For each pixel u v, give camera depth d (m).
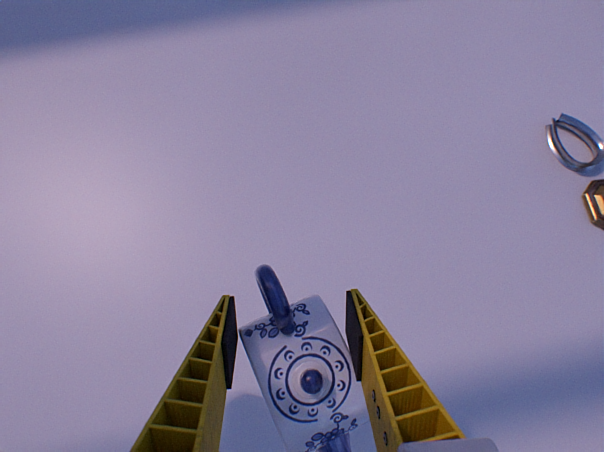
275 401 0.176
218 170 0.373
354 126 0.387
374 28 0.425
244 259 0.345
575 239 0.347
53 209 0.363
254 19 0.431
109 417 0.307
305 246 0.348
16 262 0.347
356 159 0.375
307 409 0.179
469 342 0.321
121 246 0.351
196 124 0.390
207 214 0.359
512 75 0.403
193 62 0.414
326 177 0.370
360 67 0.409
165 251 0.349
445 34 0.421
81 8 0.440
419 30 0.424
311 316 0.191
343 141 0.382
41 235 0.355
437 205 0.359
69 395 0.312
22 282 0.342
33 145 0.385
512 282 0.336
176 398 0.141
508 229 0.351
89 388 0.313
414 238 0.349
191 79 0.407
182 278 0.341
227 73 0.409
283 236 0.352
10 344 0.325
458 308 0.329
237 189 0.367
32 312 0.333
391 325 0.326
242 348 0.322
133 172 0.374
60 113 0.396
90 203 0.364
